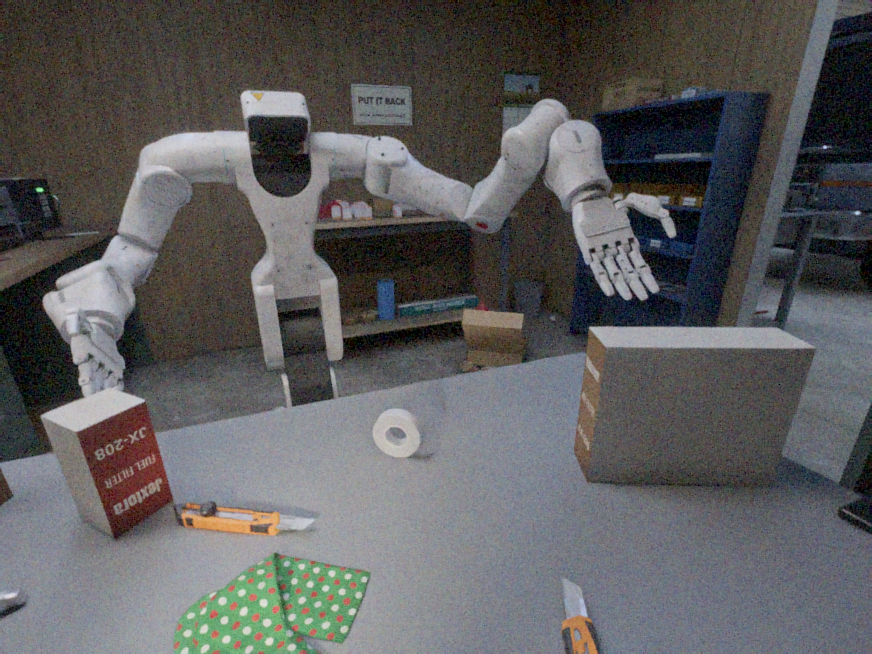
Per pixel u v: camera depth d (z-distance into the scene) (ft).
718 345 1.709
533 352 9.899
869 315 11.841
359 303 11.149
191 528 1.747
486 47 10.211
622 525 1.721
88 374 1.921
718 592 1.445
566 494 1.889
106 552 1.644
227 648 1.289
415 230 8.803
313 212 3.281
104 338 2.189
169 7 7.924
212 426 2.448
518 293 12.002
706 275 7.751
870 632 1.313
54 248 5.786
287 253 3.345
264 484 1.985
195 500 1.896
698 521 1.733
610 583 1.483
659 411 1.808
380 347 10.343
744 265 7.667
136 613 1.413
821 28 6.409
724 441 1.841
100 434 1.591
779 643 1.288
